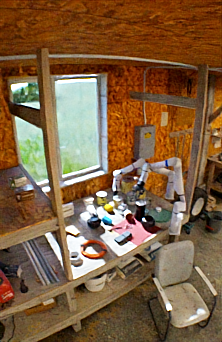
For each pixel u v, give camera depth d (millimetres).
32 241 1904
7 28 490
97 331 1958
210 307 2113
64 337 1879
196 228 3515
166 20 480
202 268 2694
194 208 3593
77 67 2066
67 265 1450
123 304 2277
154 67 2396
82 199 2629
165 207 2424
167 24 520
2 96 1753
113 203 2427
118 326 2010
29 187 1442
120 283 2077
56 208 1244
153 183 3422
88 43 867
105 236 2003
